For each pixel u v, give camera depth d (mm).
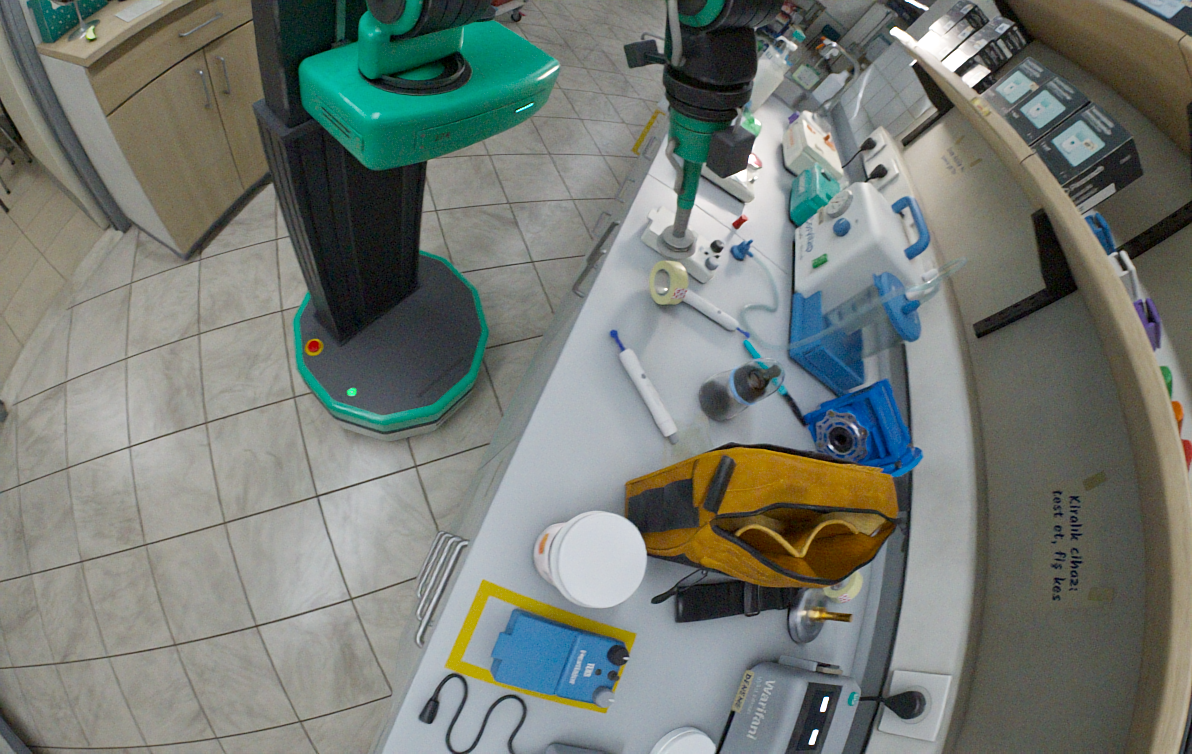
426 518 1137
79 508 676
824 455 325
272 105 377
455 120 379
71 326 791
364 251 758
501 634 300
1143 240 172
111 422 810
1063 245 264
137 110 513
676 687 356
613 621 361
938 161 681
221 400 1000
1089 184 203
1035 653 212
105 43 298
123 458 803
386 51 305
